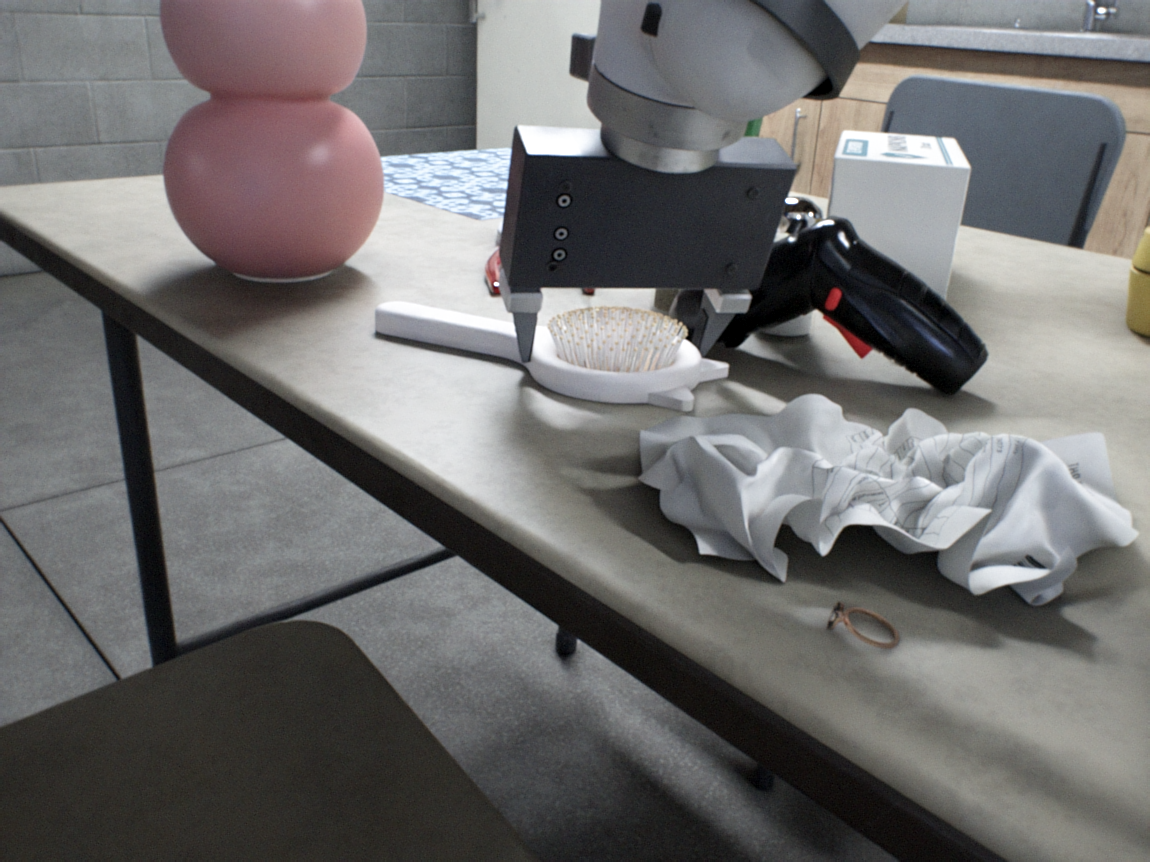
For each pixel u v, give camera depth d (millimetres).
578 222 496
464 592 1727
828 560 390
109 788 639
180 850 594
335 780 643
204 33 625
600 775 1335
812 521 377
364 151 695
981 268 855
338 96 3947
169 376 2597
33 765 658
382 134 4126
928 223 704
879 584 375
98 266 734
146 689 724
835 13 377
